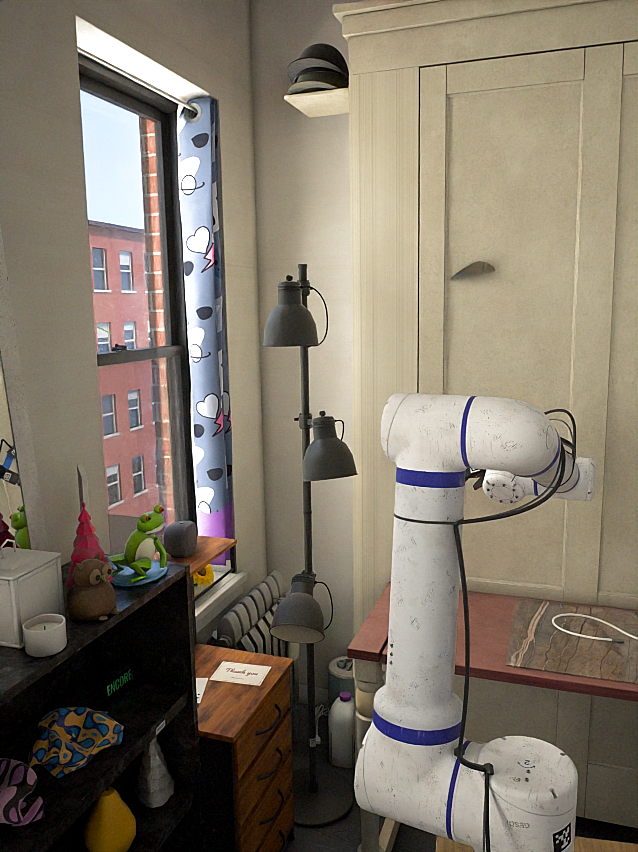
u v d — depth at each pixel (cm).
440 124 194.6
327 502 270.4
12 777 123.5
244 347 256.7
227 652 208.8
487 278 197.8
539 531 204.2
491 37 186.6
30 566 121.0
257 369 268.4
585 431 194.8
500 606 201.6
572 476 145.1
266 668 198.9
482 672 167.4
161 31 196.5
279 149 254.3
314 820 218.6
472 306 200.4
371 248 206.7
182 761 164.5
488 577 211.5
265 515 280.4
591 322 189.8
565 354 194.0
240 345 253.4
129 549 147.9
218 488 243.7
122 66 197.0
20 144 147.6
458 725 115.4
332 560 273.7
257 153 257.4
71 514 168.2
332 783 234.6
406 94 196.4
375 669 179.9
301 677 286.9
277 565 282.2
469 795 109.2
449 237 199.4
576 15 179.1
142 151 243.1
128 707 153.9
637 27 174.9
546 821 103.7
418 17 190.7
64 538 166.1
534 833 104.0
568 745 210.8
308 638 206.2
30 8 148.4
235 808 171.8
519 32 184.2
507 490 162.1
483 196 194.6
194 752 162.9
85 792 126.4
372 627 189.8
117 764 134.9
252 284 261.1
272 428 273.2
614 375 190.7
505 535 207.8
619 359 189.6
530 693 212.9
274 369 268.9
